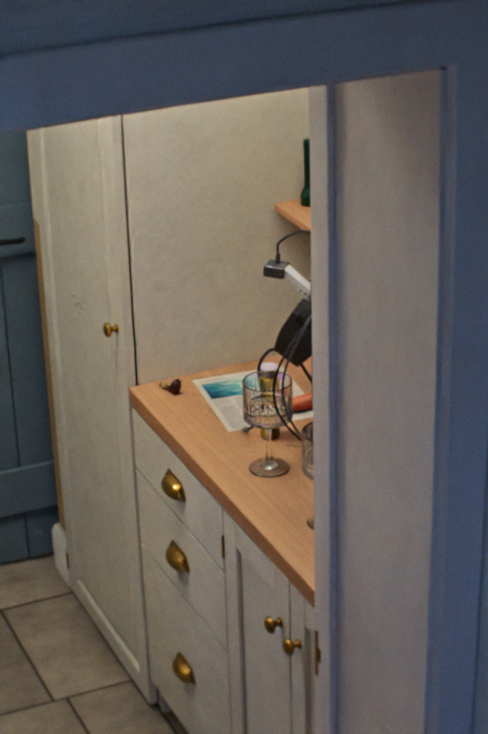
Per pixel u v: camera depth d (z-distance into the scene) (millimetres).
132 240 3490
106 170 3470
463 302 1930
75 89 1622
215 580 3350
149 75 1650
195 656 3583
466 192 1872
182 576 3550
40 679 4139
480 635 2149
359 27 1731
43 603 4460
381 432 2148
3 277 4293
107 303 3655
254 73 1700
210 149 3487
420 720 2209
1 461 4501
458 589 2104
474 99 1829
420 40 1769
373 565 2254
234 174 3535
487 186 1882
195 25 1670
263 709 3267
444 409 1990
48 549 4671
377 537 2223
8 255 4255
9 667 4183
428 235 1924
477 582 2114
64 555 4507
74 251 3816
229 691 3417
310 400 3482
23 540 4626
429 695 2183
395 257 2013
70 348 4012
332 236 2154
